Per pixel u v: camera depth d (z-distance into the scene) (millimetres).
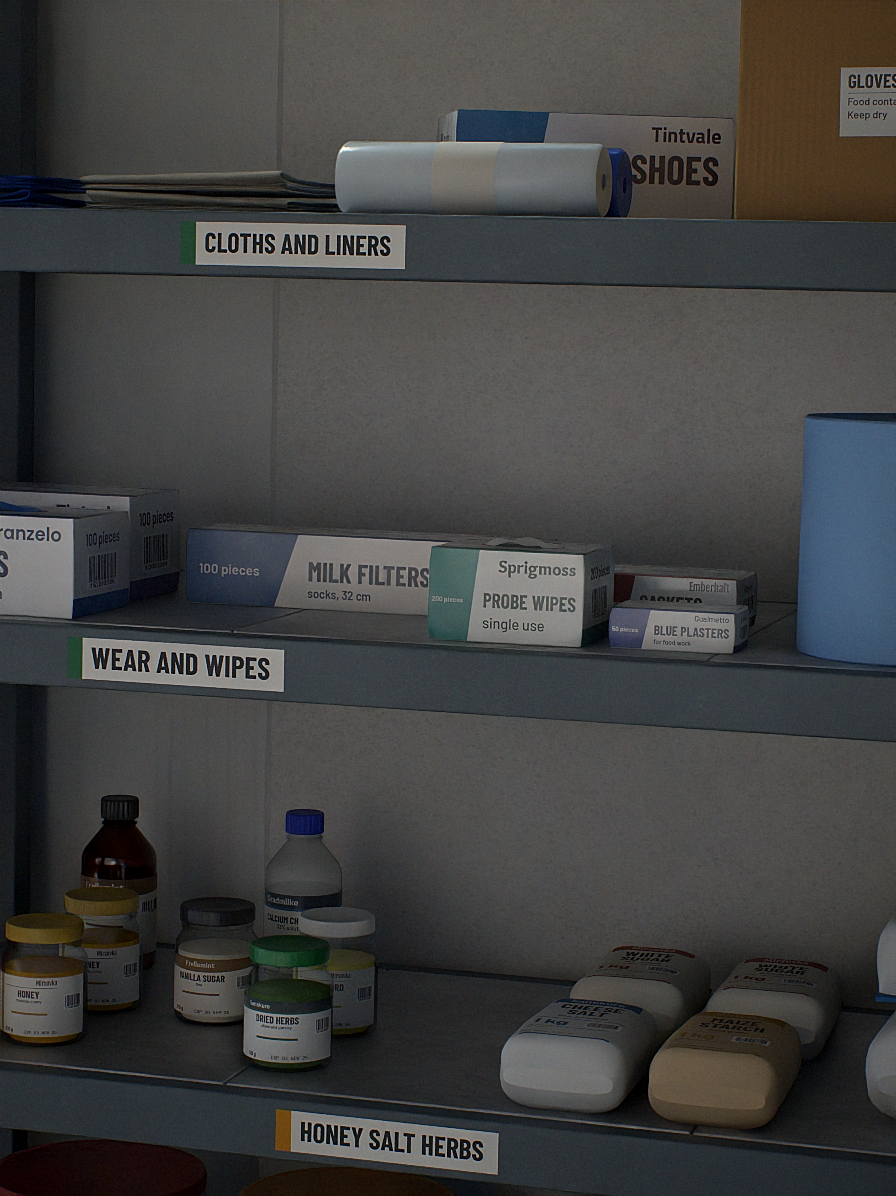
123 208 2574
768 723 2391
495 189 2478
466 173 2483
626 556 3022
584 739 3053
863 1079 2651
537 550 2500
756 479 2975
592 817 3058
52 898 3245
